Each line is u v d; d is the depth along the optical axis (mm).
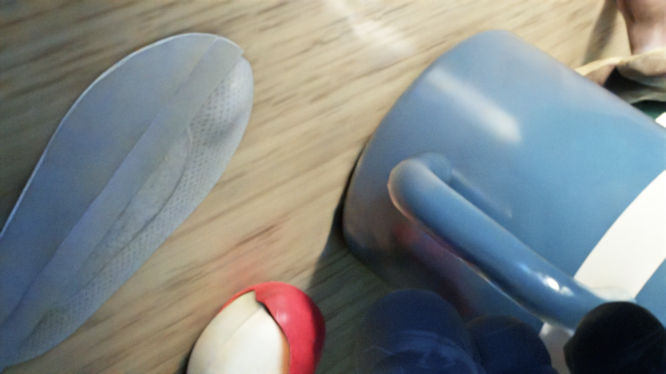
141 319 282
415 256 307
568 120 297
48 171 223
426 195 260
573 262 281
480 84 305
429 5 297
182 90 235
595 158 289
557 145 292
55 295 244
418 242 305
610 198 283
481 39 317
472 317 301
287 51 262
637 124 301
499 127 297
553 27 362
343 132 302
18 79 205
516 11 337
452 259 299
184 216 268
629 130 297
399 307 108
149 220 256
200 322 304
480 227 254
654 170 287
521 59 313
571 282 248
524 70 309
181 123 242
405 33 297
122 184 239
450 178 296
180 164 253
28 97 209
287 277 326
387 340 107
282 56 262
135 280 270
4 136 210
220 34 241
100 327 270
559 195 286
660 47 374
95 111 223
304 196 307
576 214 283
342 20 272
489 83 305
